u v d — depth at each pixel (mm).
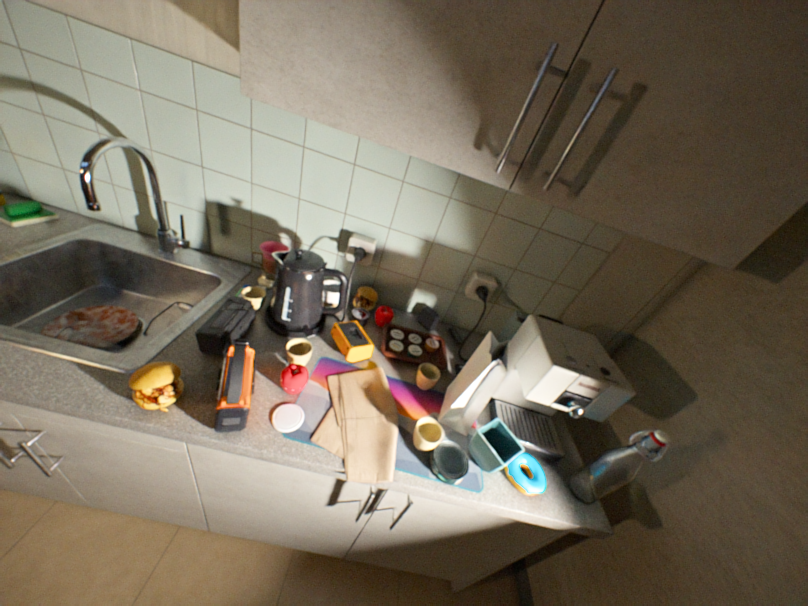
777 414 663
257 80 465
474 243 926
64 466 789
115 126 819
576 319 1065
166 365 566
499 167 468
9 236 813
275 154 825
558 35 406
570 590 1022
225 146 824
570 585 1028
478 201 852
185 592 976
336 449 611
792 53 397
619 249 904
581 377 603
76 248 890
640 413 965
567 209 537
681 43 400
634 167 490
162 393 556
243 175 866
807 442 609
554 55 388
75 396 548
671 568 767
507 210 859
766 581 608
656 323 1002
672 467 832
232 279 948
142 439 664
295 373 671
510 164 503
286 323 808
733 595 647
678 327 928
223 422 549
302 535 945
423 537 865
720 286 848
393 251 965
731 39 394
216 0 657
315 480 709
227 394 520
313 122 772
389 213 894
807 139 449
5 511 1000
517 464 678
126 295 980
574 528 649
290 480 721
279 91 471
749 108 434
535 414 818
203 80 740
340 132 780
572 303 1028
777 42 392
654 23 392
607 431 1063
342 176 844
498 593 1227
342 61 442
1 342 585
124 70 742
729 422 740
